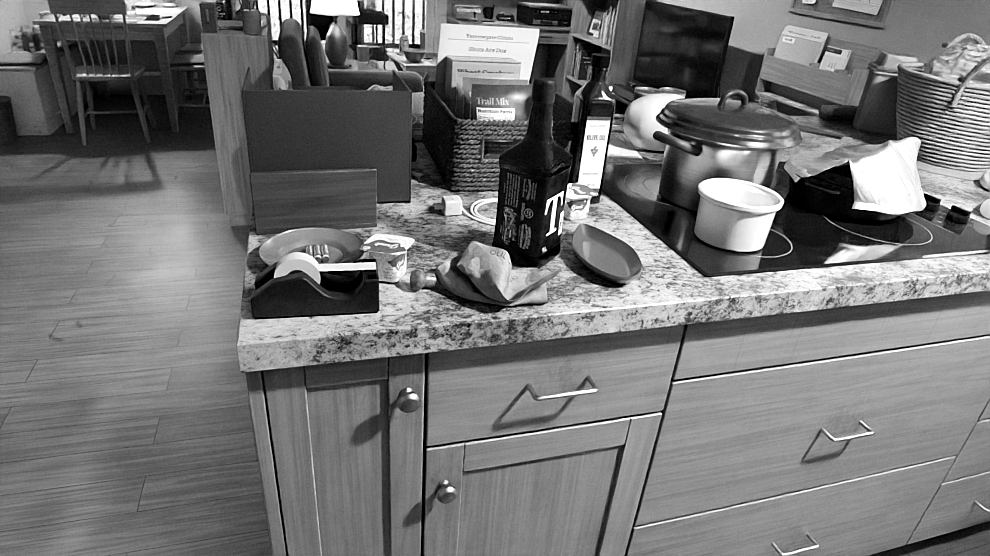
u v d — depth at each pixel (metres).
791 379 1.081
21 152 3.891
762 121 1.103
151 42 5.217
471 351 0.849
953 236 1.183
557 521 1.093
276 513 0.888
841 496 1.326
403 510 0.959
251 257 0.906
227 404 1.975
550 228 0.924
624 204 1.198
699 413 1.052
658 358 0.960
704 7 3.910
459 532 1.032
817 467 1.242
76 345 2.183
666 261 0.998
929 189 1.461
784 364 1.068
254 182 0.933
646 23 4.222
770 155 1.126
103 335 2.247
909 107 1.644
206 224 3.143
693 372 0.999
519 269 0.910
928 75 1.555
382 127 1.057
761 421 1.114
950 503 1.502
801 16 3.164
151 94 5.393
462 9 5.699
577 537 1.132
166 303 2.468
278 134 1.013
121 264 2.718
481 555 1.078
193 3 5.171
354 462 0.894
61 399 1.933
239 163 3.015
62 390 1.970
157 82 5.313
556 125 1.184
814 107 3.121
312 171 0.956
